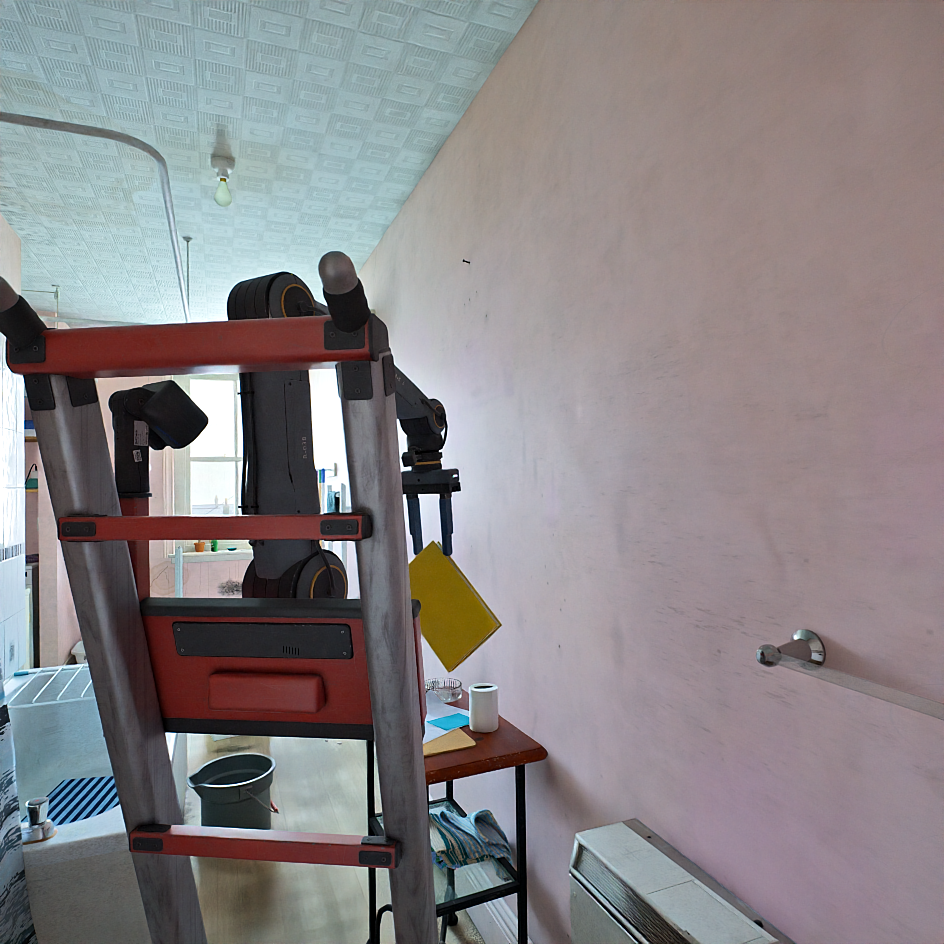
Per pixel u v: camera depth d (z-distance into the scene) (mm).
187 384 5388
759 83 940
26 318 702
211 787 2382
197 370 729
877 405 778
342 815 2663
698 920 920
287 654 875
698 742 1075
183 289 2529
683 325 1100
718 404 1025
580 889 1130
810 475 867
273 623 868
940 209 707
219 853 864
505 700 1799
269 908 2079
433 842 1682
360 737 905
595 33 1342
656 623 1176
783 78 901
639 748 1227
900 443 752
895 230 755
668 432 1140
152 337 701
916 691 737
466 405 2057
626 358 1254
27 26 1630
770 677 934
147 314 4358
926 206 721
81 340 711
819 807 858
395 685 790
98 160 2305
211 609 872
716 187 1024
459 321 2108
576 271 1424
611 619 1311
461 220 2082
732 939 877
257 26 1647
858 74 795
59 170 2372
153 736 900
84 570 799
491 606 1885
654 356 1174
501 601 1818
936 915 718
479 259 1944
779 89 907
